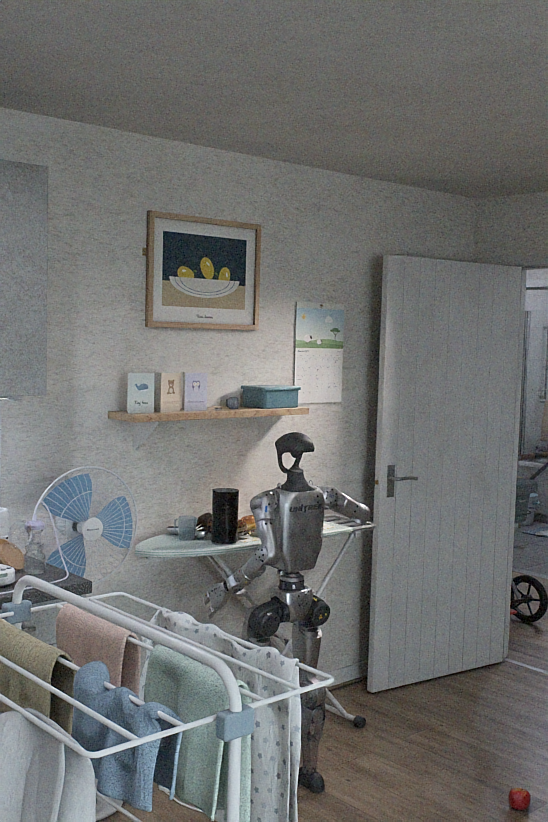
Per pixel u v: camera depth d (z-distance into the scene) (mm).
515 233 4795
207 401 3885
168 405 3600
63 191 3378
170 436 3775
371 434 4567
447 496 4607
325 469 4376
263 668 1418
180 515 3840
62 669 1402
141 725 1195
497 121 3200
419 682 4618
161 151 3640
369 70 2631
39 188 2956
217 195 3835
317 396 4292
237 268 3919
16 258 2923
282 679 1306
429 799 3448
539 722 4174
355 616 4595
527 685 4619
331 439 4387
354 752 3820
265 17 2215
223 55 2528
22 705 1412
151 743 1193
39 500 3122
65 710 1389
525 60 2496
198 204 3776
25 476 3367
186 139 3645
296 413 3977
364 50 2449
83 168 3423
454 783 3578
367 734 3997
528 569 6953
